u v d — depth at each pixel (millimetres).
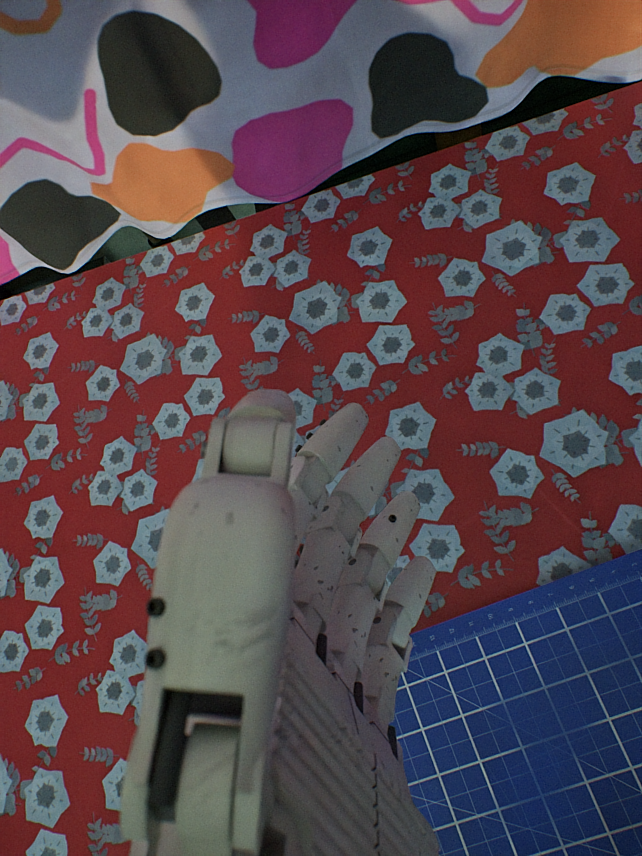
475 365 439
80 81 412
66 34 384
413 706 386
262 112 440
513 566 395
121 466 498
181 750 80
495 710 373
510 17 415
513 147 479
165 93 427
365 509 207
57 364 547
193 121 449
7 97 424
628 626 366
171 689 82
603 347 417
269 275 510
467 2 397
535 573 390
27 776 447
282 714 114
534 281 444
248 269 518
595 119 466
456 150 493
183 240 546
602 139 460
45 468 519
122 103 435
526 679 373
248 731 80
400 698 390
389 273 479
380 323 469
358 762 132
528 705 369
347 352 470
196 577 85
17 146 464
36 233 521
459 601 398
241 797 77
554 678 369
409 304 467
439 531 414
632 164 448
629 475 391
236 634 83
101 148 455
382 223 493
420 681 389
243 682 81
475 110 482
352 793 123
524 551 396
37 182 492
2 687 473
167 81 416
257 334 497
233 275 520
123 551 476
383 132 500
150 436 499
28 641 478
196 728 84
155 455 492
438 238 476
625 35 433
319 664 149
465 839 359
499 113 488
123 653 453
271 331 494
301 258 506
